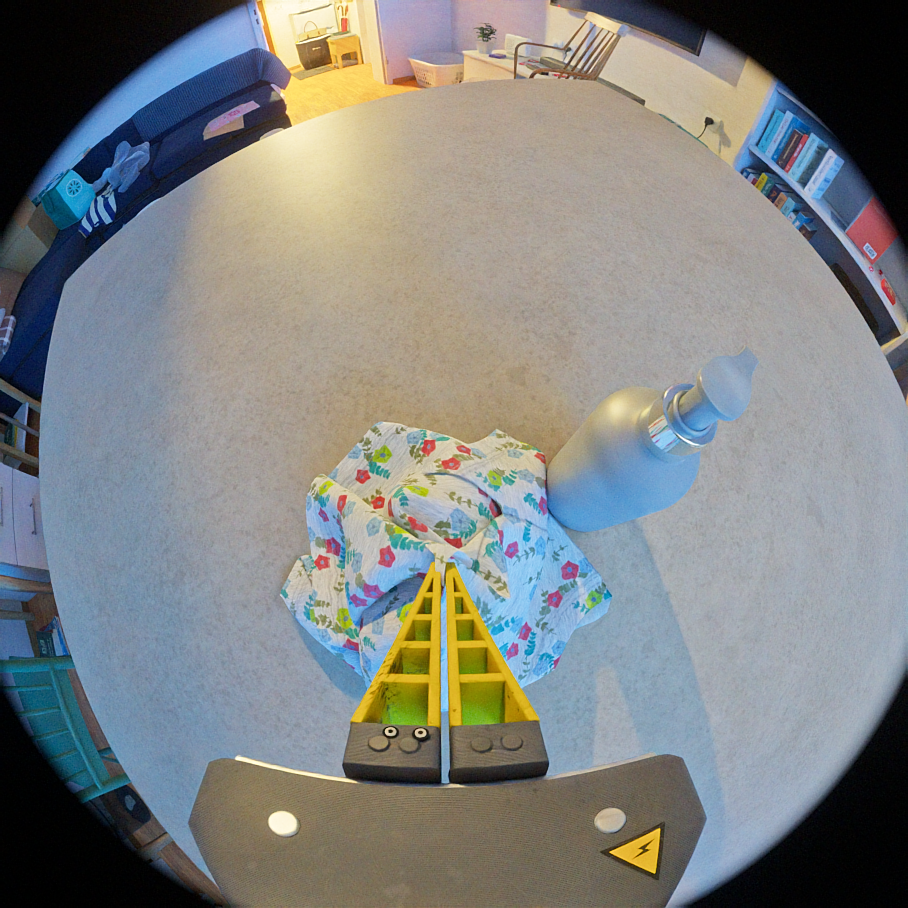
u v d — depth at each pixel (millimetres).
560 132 410
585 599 231
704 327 304
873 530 239
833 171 392
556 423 276
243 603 242
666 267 325
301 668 230
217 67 957
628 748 207
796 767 169
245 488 266
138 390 294
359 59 2120
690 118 872
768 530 249
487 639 104
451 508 194
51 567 241
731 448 270
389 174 369
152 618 235
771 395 284
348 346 297
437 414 279
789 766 172
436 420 278
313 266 325
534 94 466
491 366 290
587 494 181
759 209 386
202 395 289
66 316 344
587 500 185
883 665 182
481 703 87
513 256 323
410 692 86
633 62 836
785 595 231
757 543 246
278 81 1275
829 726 177
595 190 361
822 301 331
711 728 204
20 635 712
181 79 964
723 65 490
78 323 335
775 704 202
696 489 261
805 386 288
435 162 375
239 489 265
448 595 132
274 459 272
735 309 313
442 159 377
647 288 315
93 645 222
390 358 293
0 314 652
